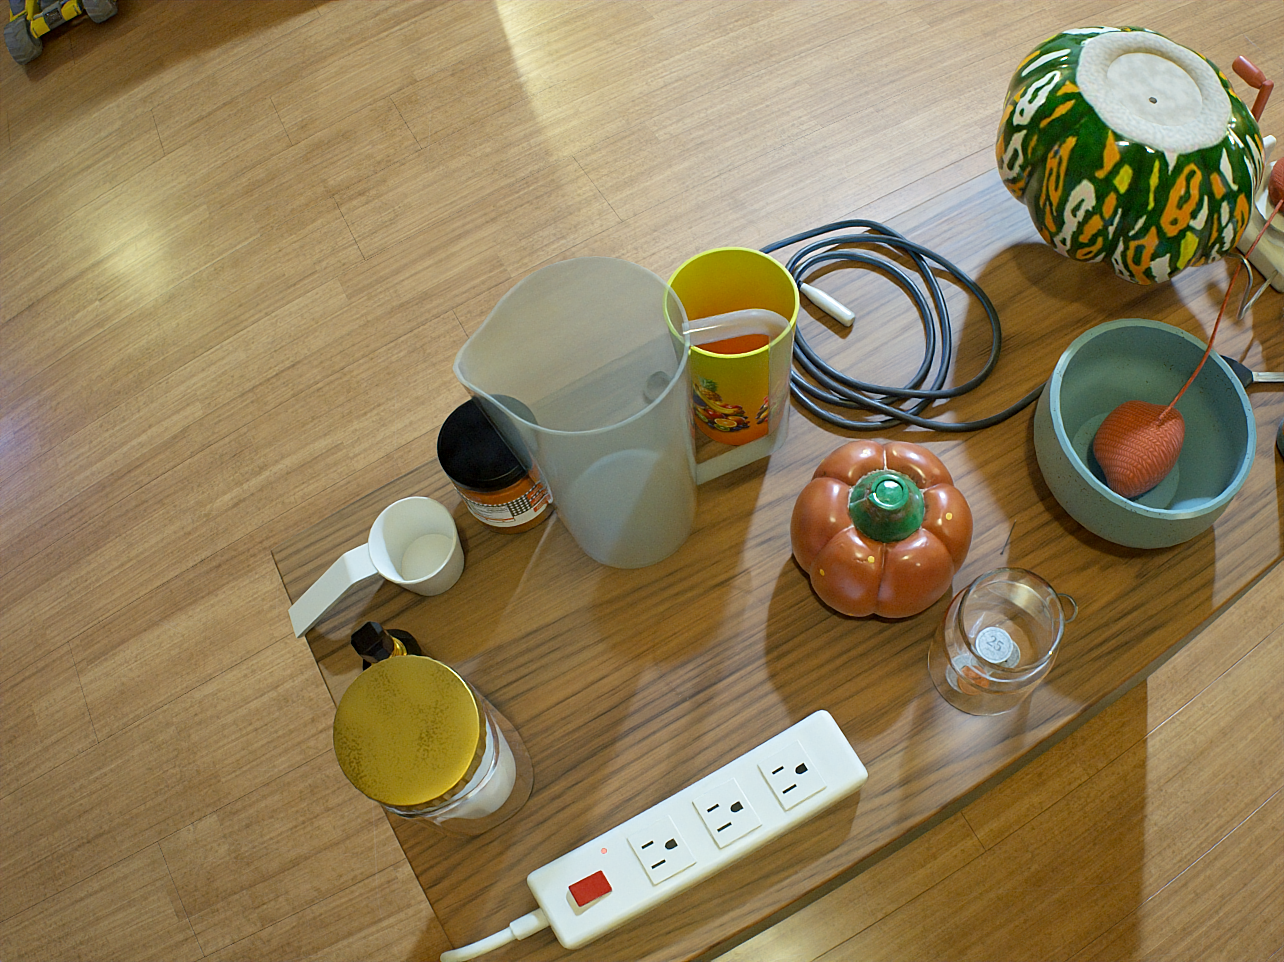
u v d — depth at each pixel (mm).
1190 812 1271
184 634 1528
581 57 1969
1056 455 620
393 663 543
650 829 588
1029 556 668
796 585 676
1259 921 1189
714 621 672
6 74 2259
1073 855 1270
